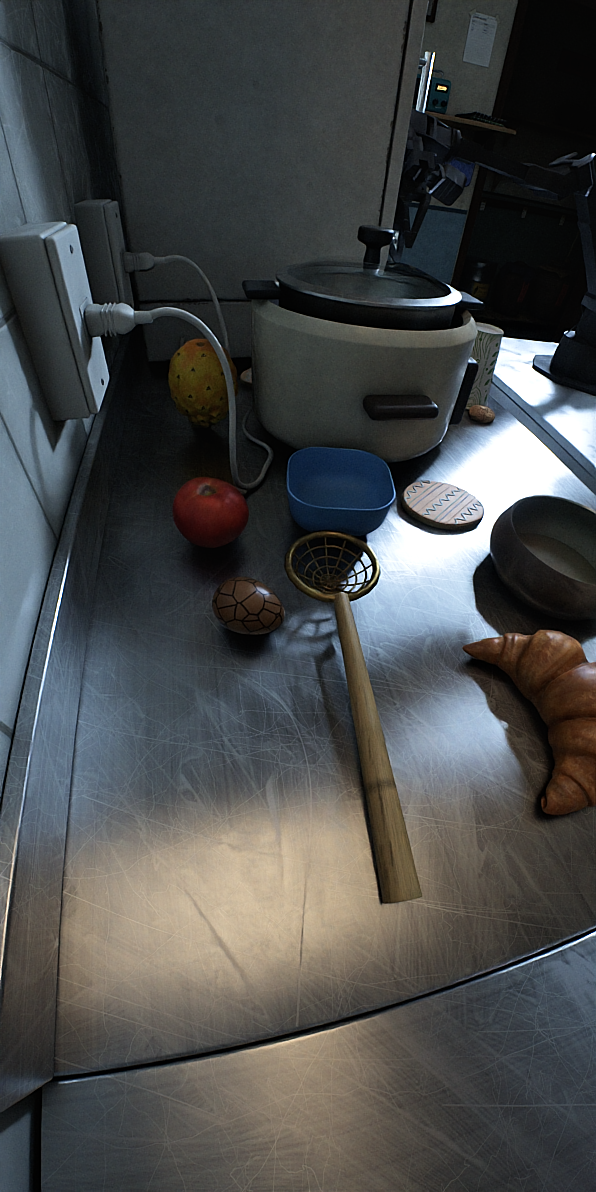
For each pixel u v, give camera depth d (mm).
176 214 481
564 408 753
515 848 230
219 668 298
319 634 323
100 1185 127
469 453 521
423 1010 178
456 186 571
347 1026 173
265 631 302
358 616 337
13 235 214
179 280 541
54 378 279
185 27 346
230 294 570
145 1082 153
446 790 251
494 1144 143
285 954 191
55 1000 167
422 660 313
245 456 478
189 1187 130
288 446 498
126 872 210
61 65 312
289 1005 177
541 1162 138
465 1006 179
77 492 331
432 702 291
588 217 640
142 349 691
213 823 231
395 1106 153
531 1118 149
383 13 361
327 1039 169
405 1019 175
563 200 3494
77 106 367
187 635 314
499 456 524
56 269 232
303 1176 135
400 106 433
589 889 215
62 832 213
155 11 331
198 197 472
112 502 410
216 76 384
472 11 1490
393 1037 170
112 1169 131
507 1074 160
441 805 245
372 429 416
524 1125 147
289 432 447
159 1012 171
